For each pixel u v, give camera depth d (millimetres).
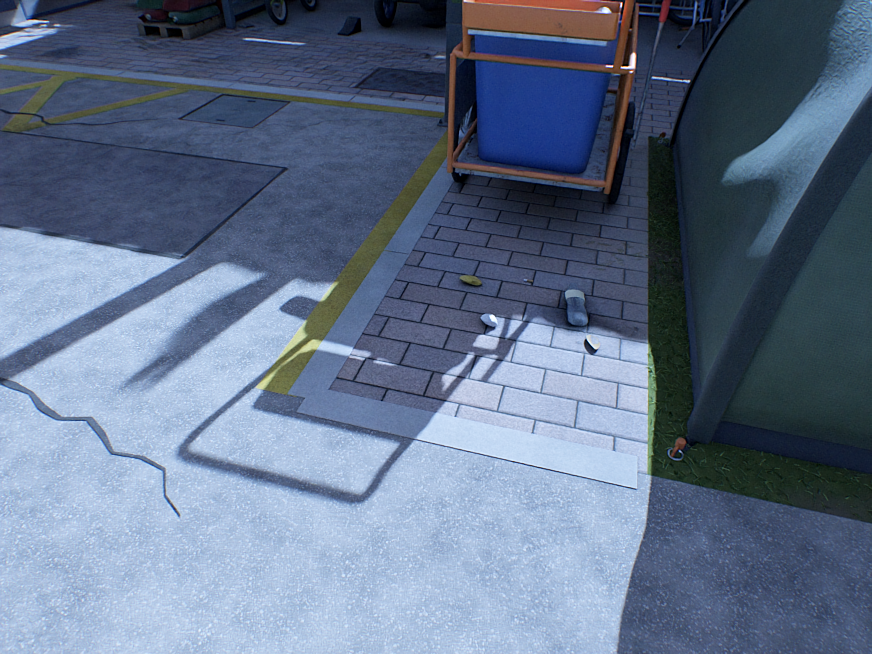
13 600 1142
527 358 1725
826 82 1633
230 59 4088
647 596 1176
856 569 1228
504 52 1981
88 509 1304
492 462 1429
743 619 1143
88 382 1612
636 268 2113
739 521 1314
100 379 1622
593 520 1310
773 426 1405
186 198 2460
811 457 1438
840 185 1164
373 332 1804
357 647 1090
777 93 1922
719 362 1367
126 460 1410
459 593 1174
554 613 1147
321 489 1359
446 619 1134
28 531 1258
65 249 2137
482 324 1845
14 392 1576
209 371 1656
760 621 1141
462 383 1639
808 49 1845
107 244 2166
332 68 3960
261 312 1870
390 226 2310
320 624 1121
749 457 1449
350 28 4699
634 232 2315
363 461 1424
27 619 1114
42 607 1133
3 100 3368
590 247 2219
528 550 1250
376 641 1099
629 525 1301
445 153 2878
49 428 1482
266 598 1158
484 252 2176
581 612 1149
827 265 1222
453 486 1373
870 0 1649
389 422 1518
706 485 1388
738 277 1455
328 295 1947
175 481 1367
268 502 1329
